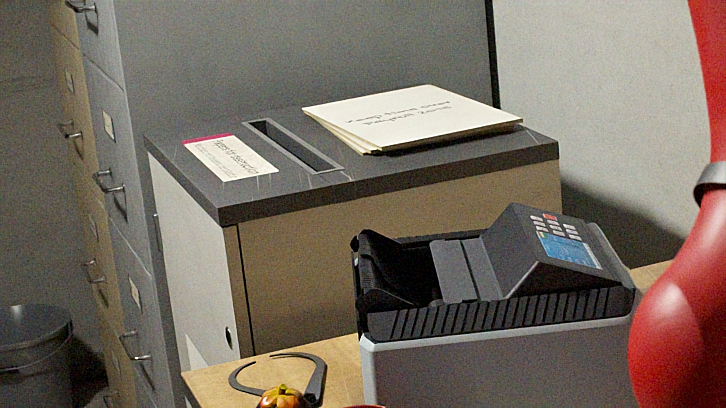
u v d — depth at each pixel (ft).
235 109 7.367
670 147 6.207
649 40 6.198
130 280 8.329
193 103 7.283
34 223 11.431
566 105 7.108
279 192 5.698
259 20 7.290
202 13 7.180
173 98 7.240
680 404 2.226
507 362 4.259
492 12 7.750
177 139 6.766
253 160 6.227
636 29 6.288
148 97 7.195
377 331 4.270
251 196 5.683
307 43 7.409
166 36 7.147
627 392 4.303
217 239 5.761
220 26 7.228
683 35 5.921
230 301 5.755
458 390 4.282
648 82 6.280
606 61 6.615
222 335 6.070
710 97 2.437
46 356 10.646
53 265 11.573
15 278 11.492
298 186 5.754
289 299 5.798
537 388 4.288
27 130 11.223
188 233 6.375
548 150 6.020
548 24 7.122
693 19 2.482
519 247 4.535
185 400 7.686
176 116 7.270
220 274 5.849
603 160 6.842
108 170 8.216
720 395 2.184
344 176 5.830
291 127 6.761
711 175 2.362
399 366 4.252
